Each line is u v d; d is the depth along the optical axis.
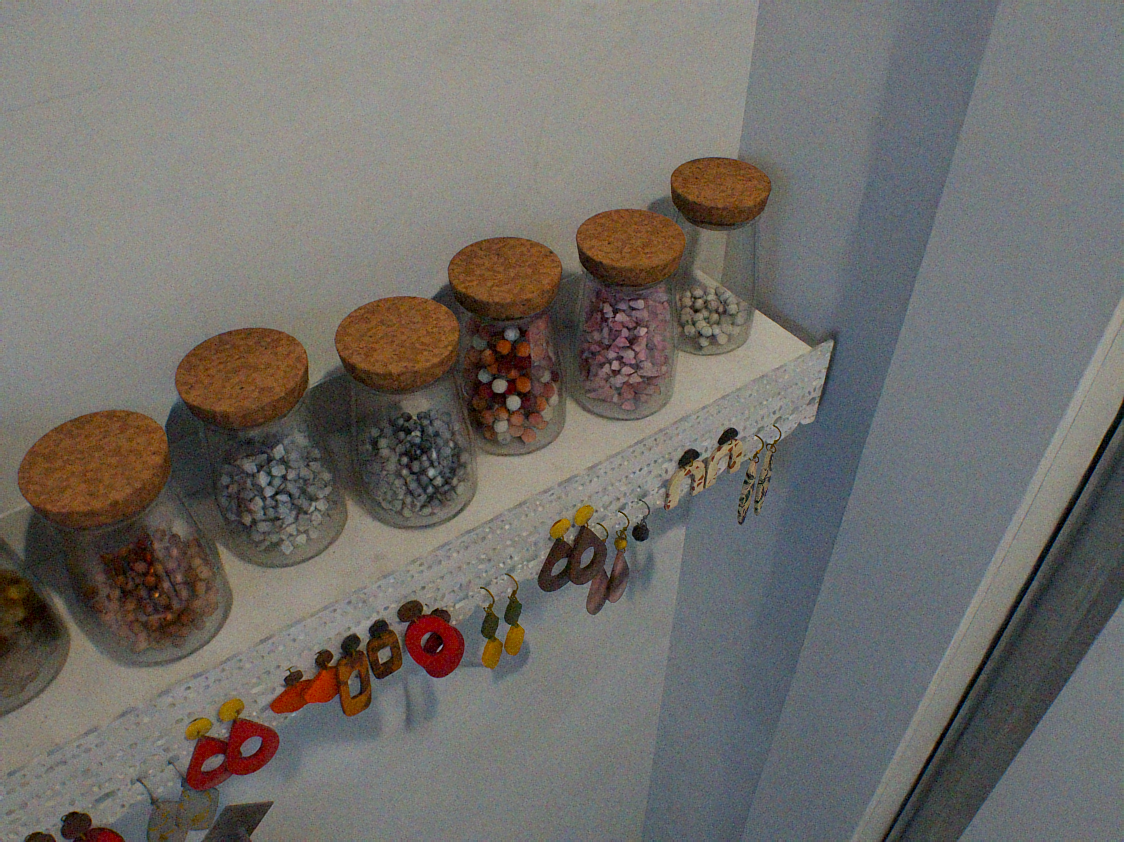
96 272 0.330
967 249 0.396
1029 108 0.349
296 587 0.374
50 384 0.343
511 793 0.795
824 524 0.572
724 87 0.467
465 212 0.414
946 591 0.491
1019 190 0.366
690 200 0.426
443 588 0.389
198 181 0.334
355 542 0.390
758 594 0.665
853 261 0.467
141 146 0.315
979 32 0.365
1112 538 0.467
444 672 0.421
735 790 0.827
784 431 0.494
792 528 0.600
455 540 0.376
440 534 0.394
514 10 0.371
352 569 0.380
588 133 0.431
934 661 0.521
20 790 0.309
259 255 0.365
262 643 0.341
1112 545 0.468
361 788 0.641
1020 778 0.609
